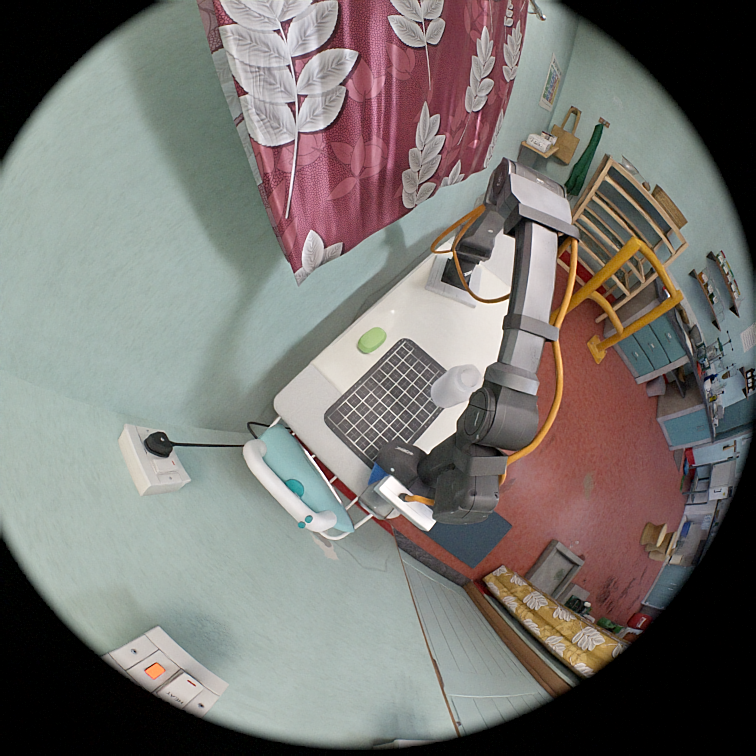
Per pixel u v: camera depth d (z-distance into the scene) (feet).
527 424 0.517
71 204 0.193
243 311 1.205
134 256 0.521
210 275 0.877
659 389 3.063
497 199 0.659
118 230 0.407
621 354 4.282
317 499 1.174
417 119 0.578
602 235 3.182
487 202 0.720
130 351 0.712
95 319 0.486
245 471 1.629
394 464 0.951
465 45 0.266
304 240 0.743
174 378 1.048
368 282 2.165
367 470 1.385
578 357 4.487
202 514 0.826
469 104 0.627
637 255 2.978
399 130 0.577
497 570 2.549
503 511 3.340
